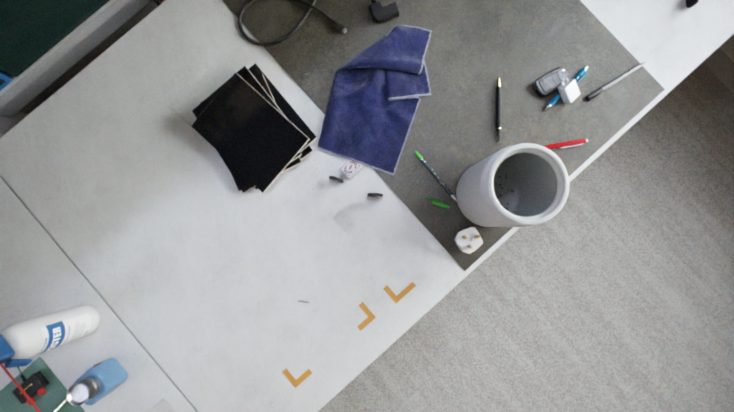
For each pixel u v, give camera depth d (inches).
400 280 33.07
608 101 33.94
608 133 33.77
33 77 34.80
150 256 33.18
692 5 33.86
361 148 33.30
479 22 34.37
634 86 34.02
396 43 33.42
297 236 33.29
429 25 34.35
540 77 33.45
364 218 33.39
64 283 33.03
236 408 32.41
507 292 65.07
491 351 64.47
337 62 34.13
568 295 65.05
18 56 32.71
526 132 33.77
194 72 34.17
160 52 34.28
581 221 65.81
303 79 34.04
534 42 34.26
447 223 33.27
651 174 66.31
